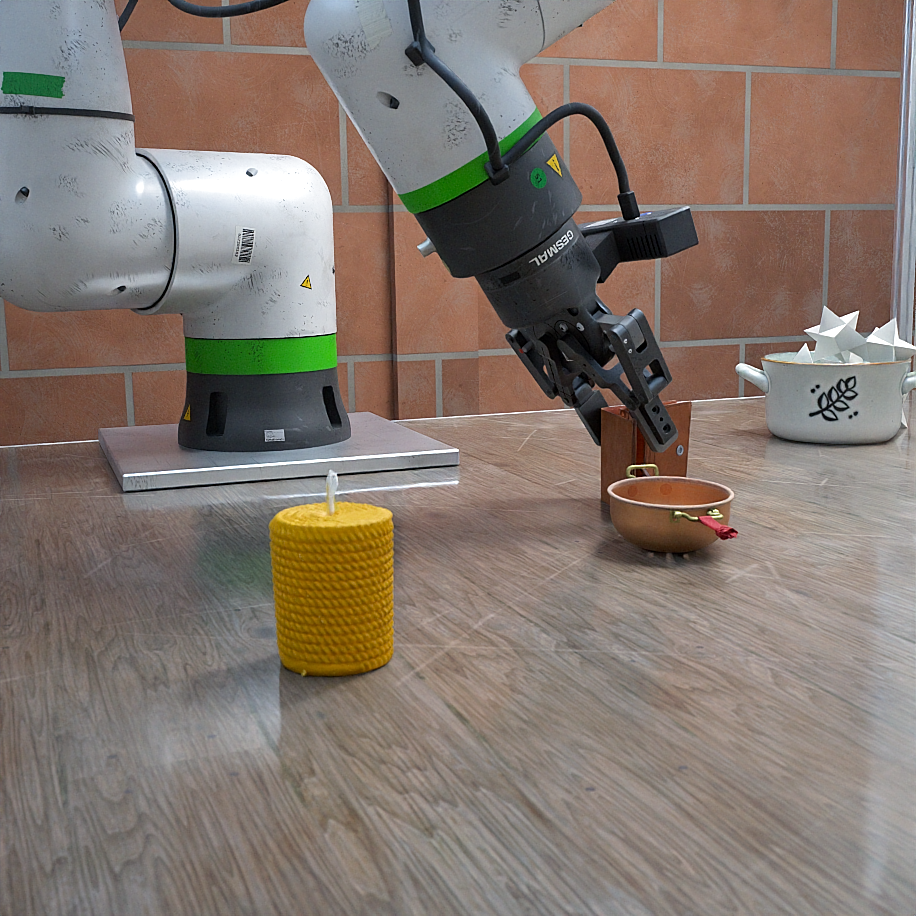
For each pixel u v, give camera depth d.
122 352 1.652
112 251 0.924
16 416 1.619
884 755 0.430
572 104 0.740
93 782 0.419
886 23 1.974
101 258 0.920
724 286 1.949
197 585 0.667
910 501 0.855
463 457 1.069
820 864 0.355
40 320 1.611
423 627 0.586
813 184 1.975
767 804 0.394
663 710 0.475
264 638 0.573
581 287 0.777
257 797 0.405
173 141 1.632
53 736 0.460
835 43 1.948
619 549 0.732
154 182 0.951
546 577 0.672
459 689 0.502
